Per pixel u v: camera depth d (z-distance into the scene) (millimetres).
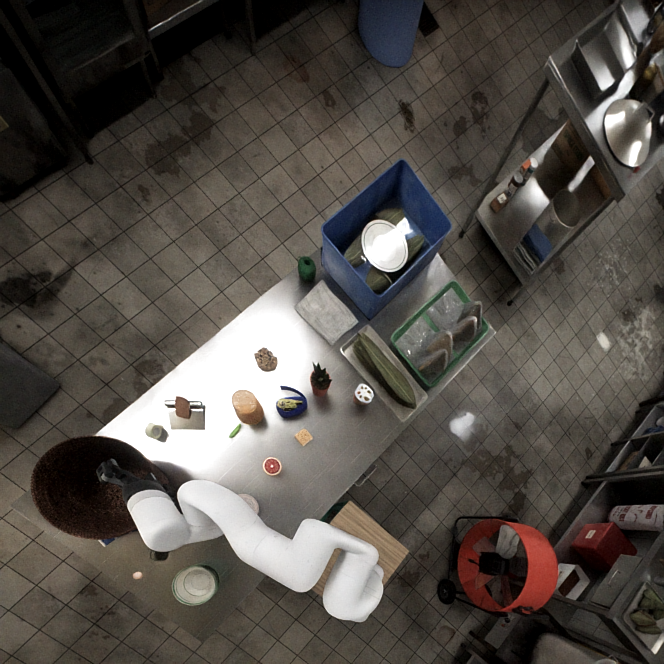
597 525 2048
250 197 1680
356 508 1075
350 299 1038
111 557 865
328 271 1002
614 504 2234
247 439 958
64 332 1465
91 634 1530
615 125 1316
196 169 1603
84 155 1442
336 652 1893
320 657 1865
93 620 1531
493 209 1892
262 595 1758
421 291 1112
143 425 878
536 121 2204
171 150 1568
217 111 1623
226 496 467
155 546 451
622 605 1452
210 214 1627
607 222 2424
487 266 2122
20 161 1326
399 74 1902
